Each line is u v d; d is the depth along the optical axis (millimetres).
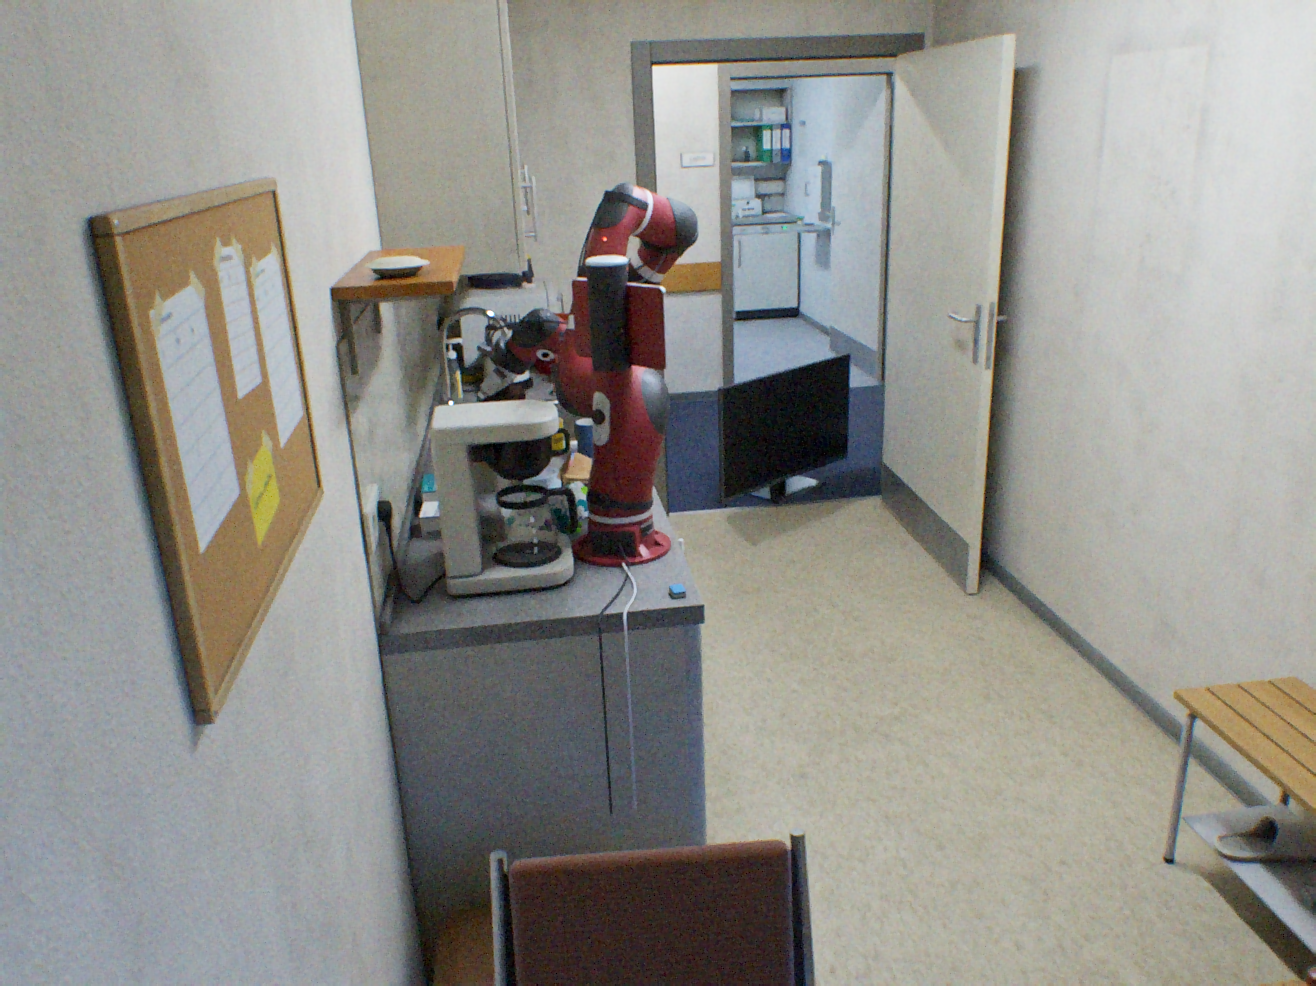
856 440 6021
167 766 825
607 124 4334
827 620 3900
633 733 2059
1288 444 2535
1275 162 2501
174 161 969
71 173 736
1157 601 3127
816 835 2742
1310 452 2466
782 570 4343
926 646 3683
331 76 1931
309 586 1389
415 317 3076
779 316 9808
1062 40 3393
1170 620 3070
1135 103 3031
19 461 626
